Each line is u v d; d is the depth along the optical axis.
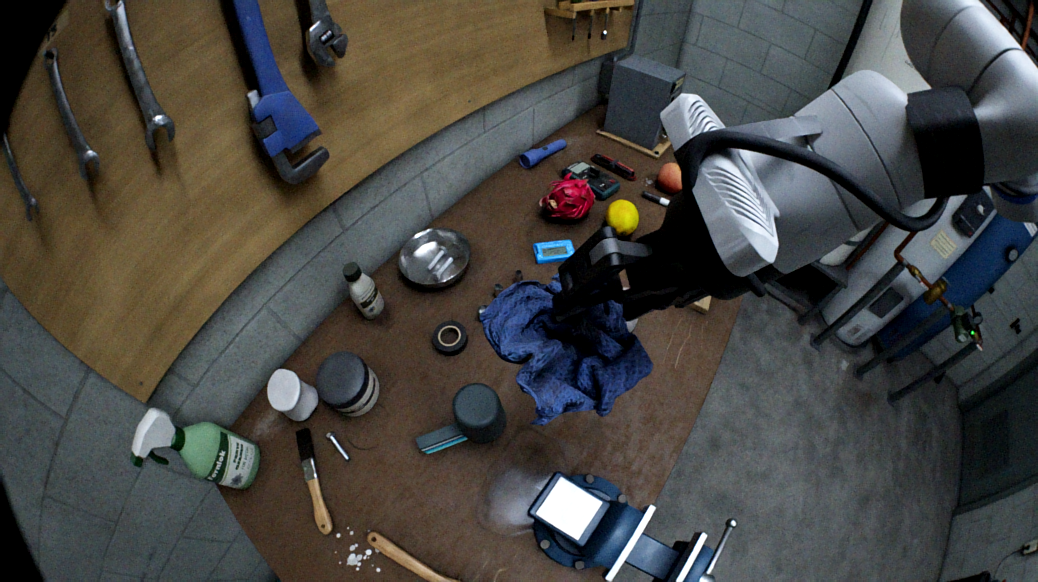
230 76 0.233
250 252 0.394
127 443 0.245
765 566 1.068
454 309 0.657
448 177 0.749
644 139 0.973
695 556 0.346
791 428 1.423
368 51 0.384
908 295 1.202
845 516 1.149
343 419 0.524
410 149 0.605
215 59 0.200
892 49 0.593
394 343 0.610
